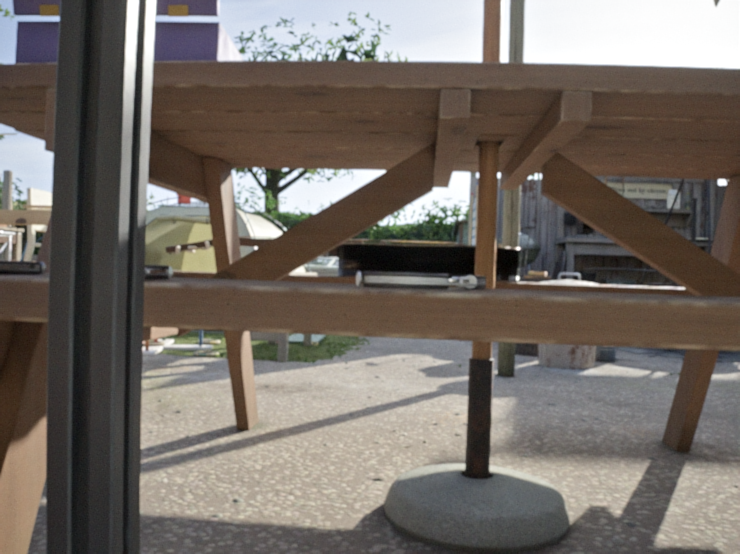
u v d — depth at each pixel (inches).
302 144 50.80
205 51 38.39
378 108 38.83
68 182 13.23
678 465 62.76
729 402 96.98
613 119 39.17
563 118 33.61
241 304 20.90
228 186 61.12
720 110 35.86
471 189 272.19
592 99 35.00
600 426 79.13
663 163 52.95
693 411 65.44
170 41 38.42
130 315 14.14
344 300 20.62
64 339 13.28
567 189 46.74
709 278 45.96
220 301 20.96
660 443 71.32
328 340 168.73
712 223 260.13
